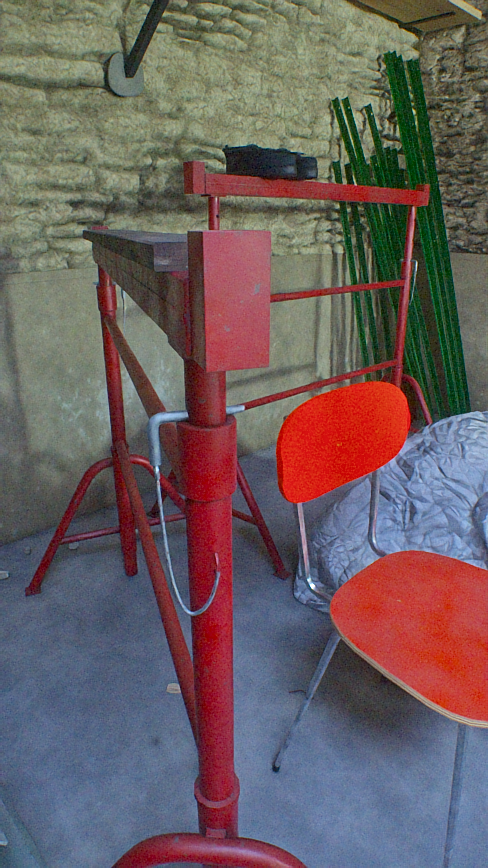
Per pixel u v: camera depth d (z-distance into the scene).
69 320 1.869
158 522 1.776
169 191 2.033
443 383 3.173
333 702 1.293
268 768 1.129
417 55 2.753
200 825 0.634
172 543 1.953
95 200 1.818
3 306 1.705
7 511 1.902
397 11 2.423
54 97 1.649
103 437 2.095
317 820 1.021
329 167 2.565
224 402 0.441
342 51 2.432
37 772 1.114
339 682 1.351
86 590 1.696
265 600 1.655
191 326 0.367
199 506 0.461
